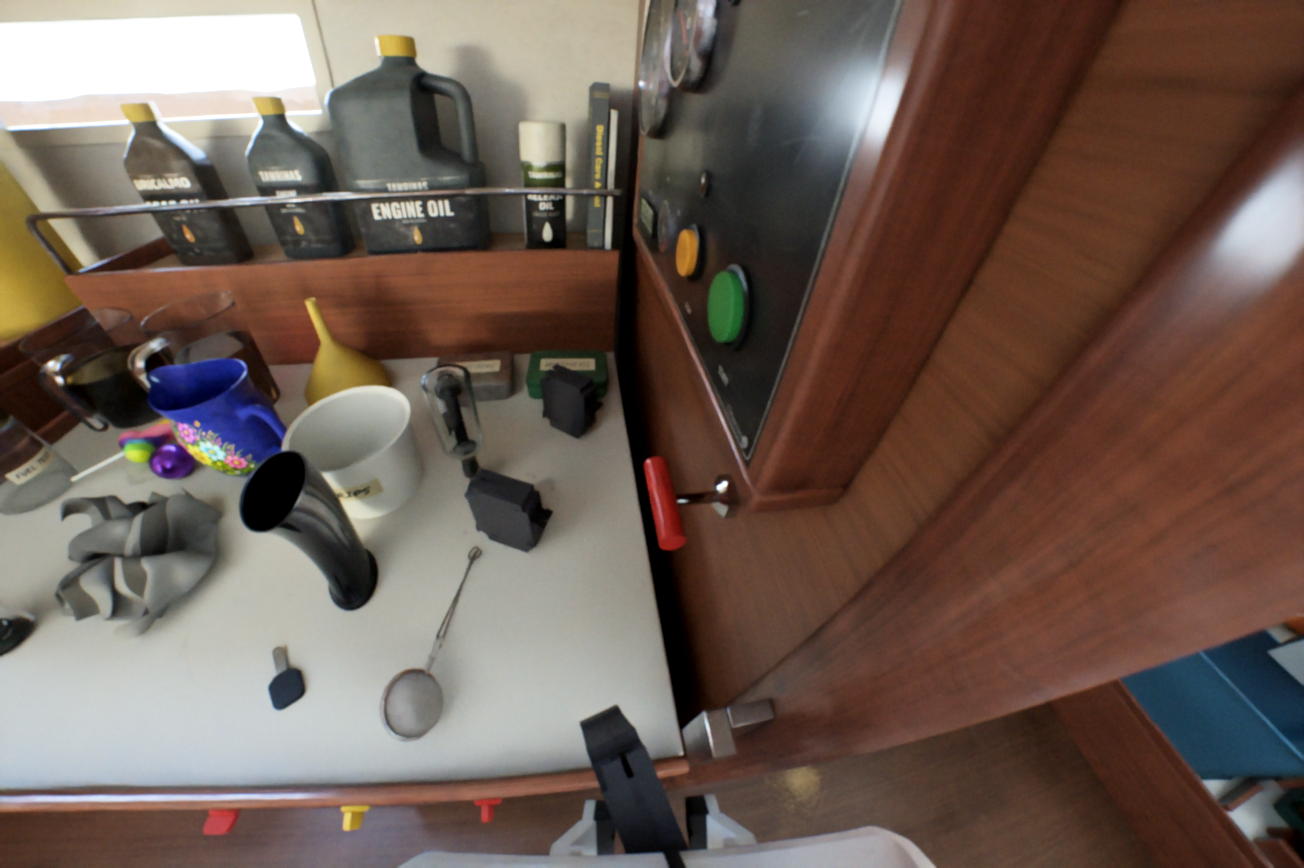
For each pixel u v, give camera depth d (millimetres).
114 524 293
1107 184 56
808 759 141
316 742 239
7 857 554
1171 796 695
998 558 71
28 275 409
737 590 246
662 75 198
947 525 84
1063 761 878
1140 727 771
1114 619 50
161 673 250
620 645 324
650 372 514
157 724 226
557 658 310
